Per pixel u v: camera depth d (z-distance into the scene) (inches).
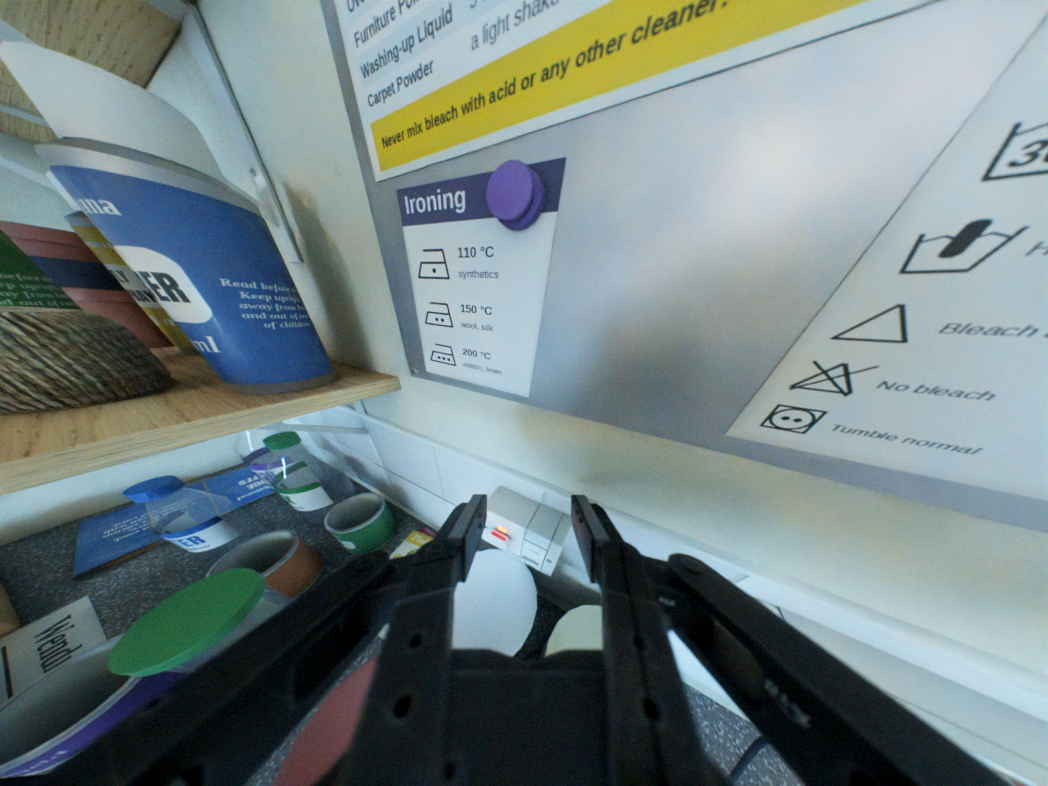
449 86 3.60
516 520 7.69
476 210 4.34
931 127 2.14
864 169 2.39
